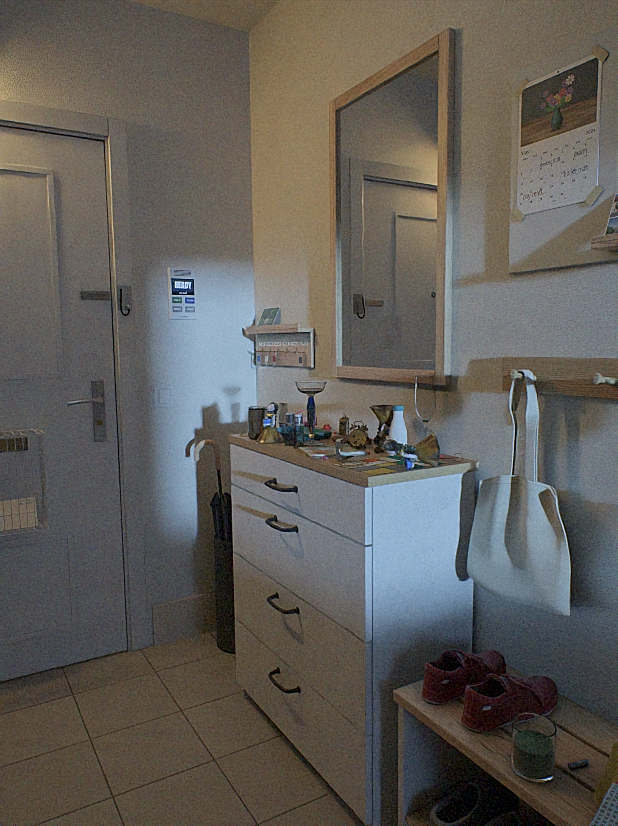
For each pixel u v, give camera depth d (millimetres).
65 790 1799
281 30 2397
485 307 1603
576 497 1408
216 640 2699
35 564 2396
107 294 2431
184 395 2634
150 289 2522
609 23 1267
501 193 1534
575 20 1332
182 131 2530
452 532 1628
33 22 2228
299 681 1830
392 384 1954
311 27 2215
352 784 1614
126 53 2395
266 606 1991
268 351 2621
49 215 2308
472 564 1578
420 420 1850
